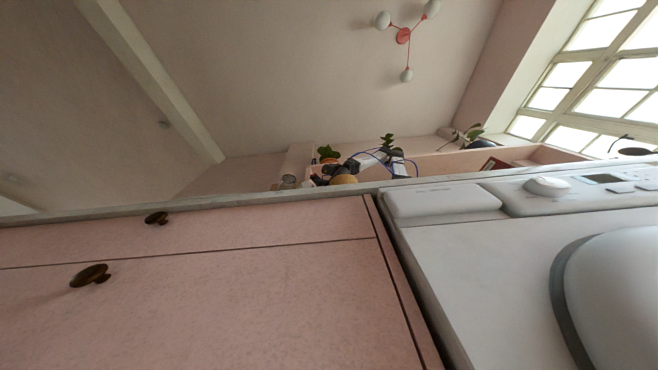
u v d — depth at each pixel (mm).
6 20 1369
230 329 208
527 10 1270
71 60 1568
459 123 2060
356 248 286
